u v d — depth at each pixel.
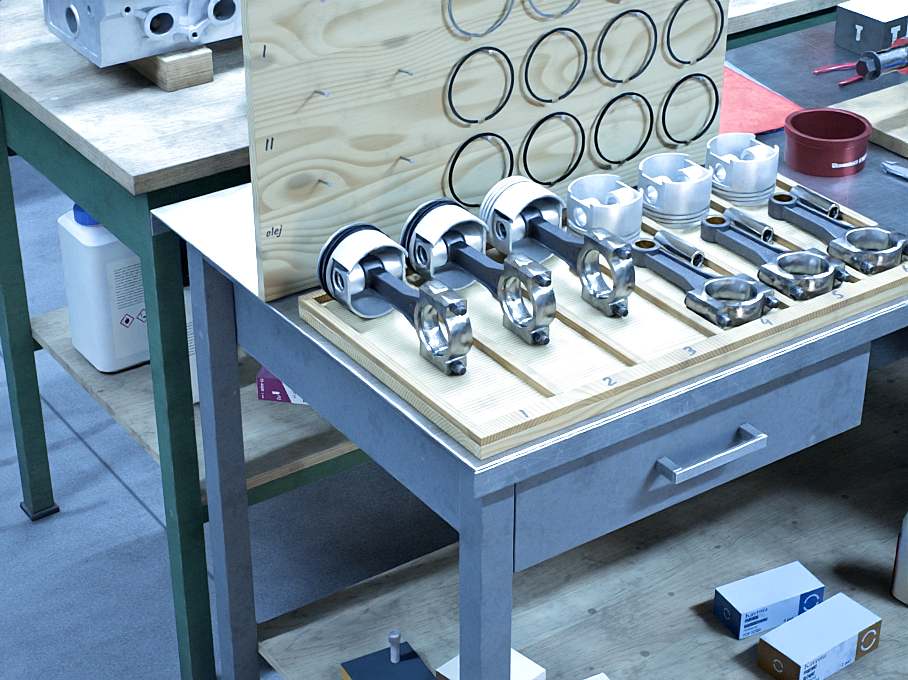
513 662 2.367
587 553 2.711
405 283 2.009
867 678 2.470
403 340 1.922
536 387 1.835
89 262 2.737
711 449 1.987
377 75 1.978
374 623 2.570
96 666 2.797
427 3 1.977
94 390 2.801
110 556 3.037
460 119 2.062
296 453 2.651
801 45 2.697
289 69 1.910
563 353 1.899
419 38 1.990
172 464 2.500
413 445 1.983
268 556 3.037
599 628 2.561
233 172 2.357
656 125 2.254
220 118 2.389
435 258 1.986
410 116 2.028
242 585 2.474
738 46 2.793
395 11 1.957
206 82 2.491
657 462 1.940
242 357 2.886
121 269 2.762
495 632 1.905
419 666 2.457
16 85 2.488
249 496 2.610
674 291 2.014
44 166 2.695
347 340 1.916
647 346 1.911
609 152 2.227
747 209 2.191
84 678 2.773
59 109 2.414
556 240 2.020
